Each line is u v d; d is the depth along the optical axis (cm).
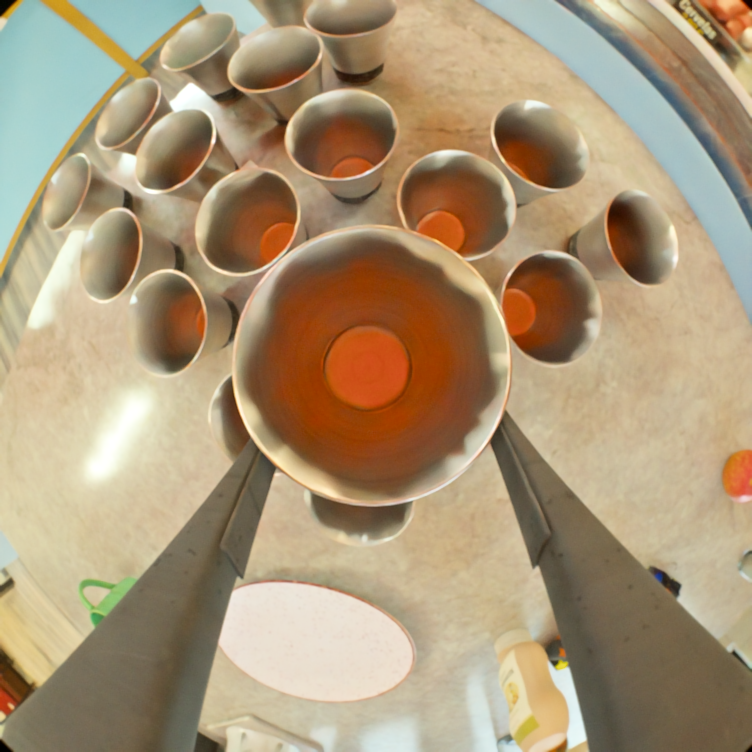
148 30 76.0
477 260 30.6
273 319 11.1
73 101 77.8
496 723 41.2
